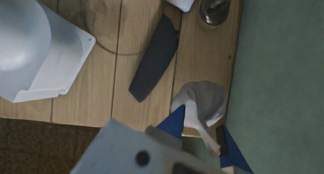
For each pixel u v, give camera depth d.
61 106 0.244
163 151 0.054
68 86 0.236
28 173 1.092
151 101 0.248
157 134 0.078
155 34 0.222
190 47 0.242
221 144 0.105
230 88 0.253
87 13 0.233
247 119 0.199
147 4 0.235
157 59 0.225
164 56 0.225
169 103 0.249
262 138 0.168
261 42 0.188
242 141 0.204
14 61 0.158
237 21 0.241
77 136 1.079
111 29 0.236
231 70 0.247
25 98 0.180
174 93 0.248
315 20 0.124
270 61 0.169
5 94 0.166
